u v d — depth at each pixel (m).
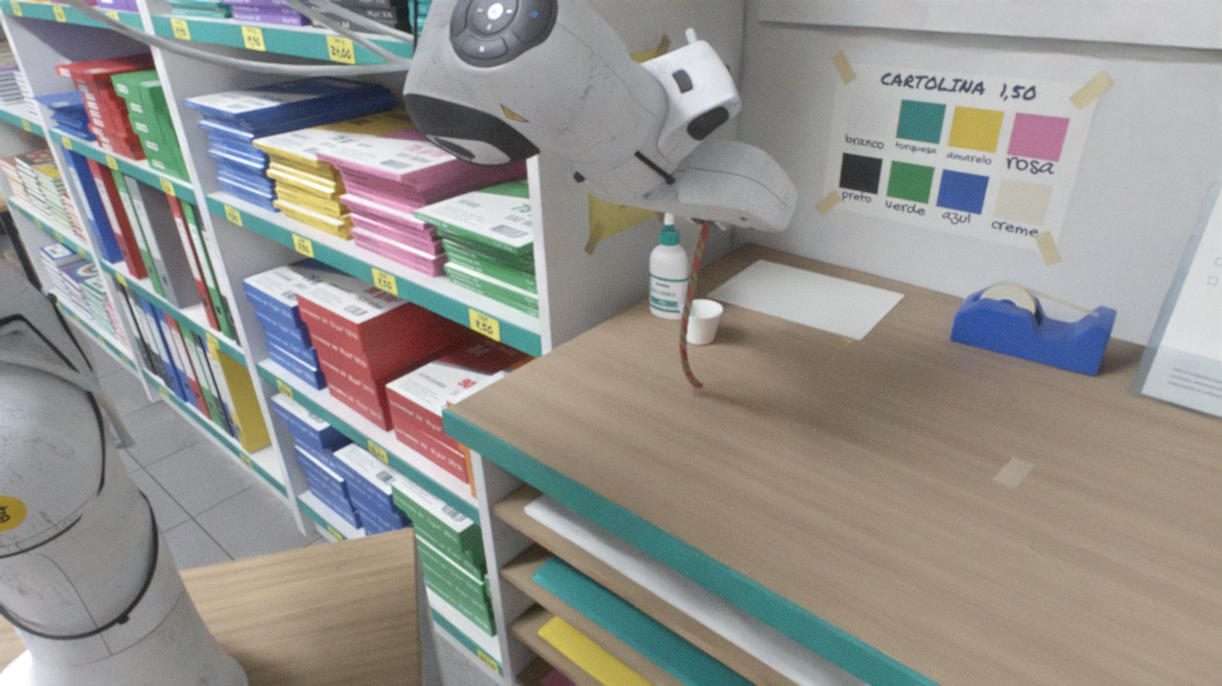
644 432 0.730
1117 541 0.586
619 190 0.569
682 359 0.740
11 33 1.951
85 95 1.793
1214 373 0.714
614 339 0.895
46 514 0.428
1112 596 0.539
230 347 1.757
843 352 0.853
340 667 0.712
